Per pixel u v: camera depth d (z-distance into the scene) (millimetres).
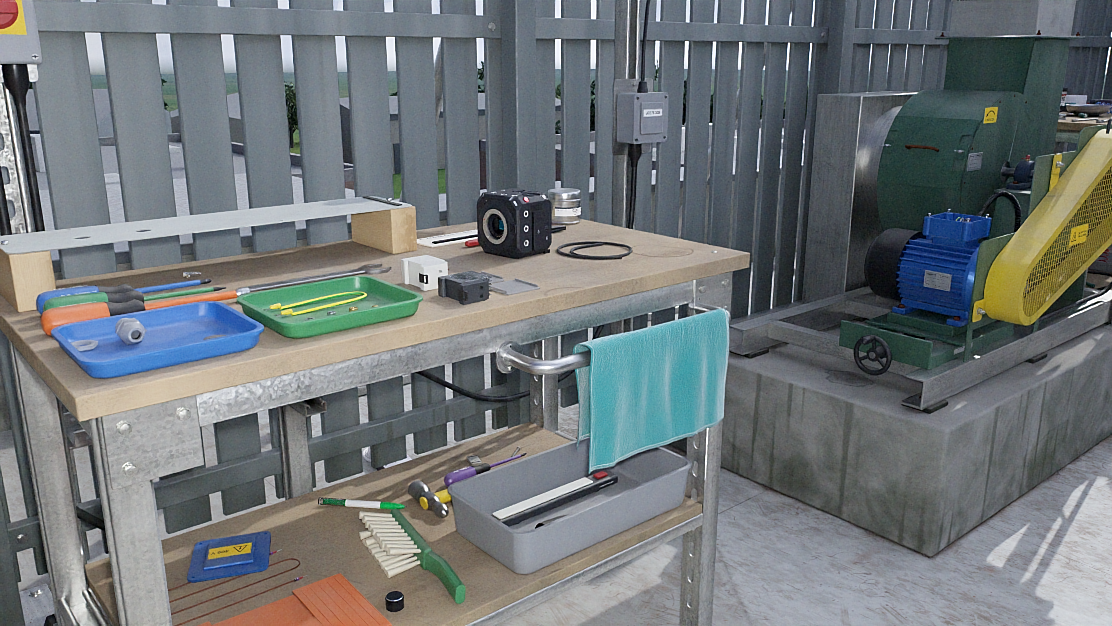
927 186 2413
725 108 2717
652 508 1432
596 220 2474
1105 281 3461
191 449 902
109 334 976
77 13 1541
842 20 2869
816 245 2774
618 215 2144
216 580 1276
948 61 2634
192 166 1746
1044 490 2273
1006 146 2467
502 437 1754
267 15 1749
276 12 1759
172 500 1828
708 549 1530
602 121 2407
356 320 1006
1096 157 2188
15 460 2444
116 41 1616
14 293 1072
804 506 2193
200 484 1859
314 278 1224
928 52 3395
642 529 1413
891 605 1798
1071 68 4245
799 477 2200
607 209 2487
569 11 2259
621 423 1184
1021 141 2520
